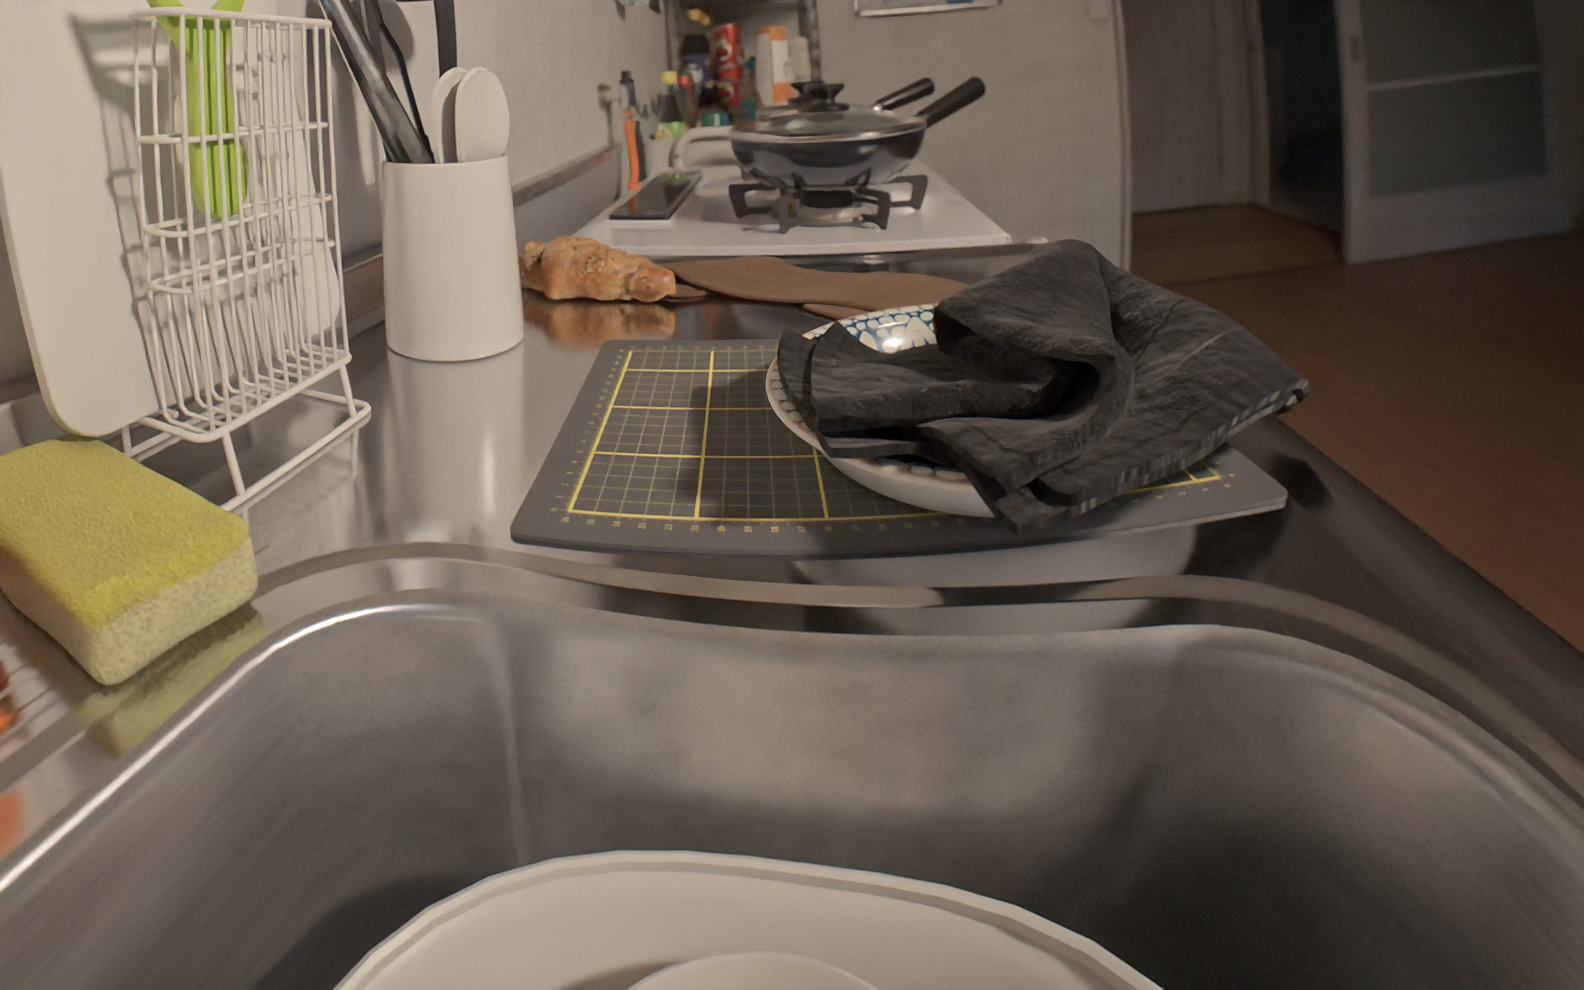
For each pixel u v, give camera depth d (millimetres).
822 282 516
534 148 928
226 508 247
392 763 184
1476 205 1485
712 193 952
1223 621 123
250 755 151
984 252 528
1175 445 162
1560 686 61
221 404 347
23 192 249
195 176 283
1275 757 97
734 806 158
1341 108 3680
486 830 181
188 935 107
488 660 197
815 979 106
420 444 316
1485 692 70
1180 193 2877
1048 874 116
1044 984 86
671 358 405
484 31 812
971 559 183
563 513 249
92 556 168
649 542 225
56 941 82
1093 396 204
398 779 183
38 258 245
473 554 228
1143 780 115
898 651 155
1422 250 1563
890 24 2494
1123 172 2100
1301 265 1822
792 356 303
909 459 220
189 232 265
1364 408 982
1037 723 132
